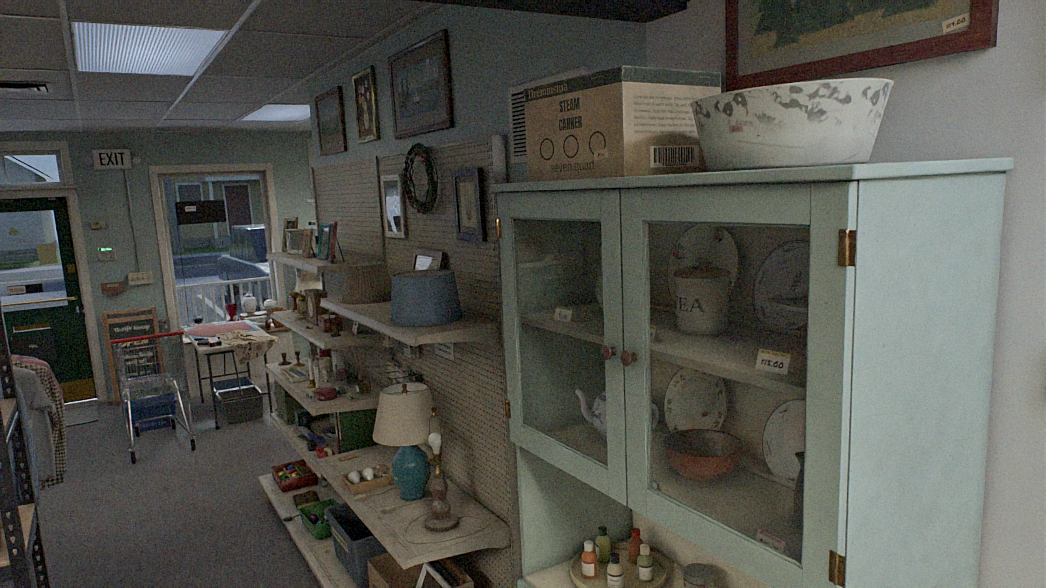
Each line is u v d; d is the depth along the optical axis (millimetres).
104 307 7002
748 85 1557
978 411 1197
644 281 1338
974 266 1134
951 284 1105
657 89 1469
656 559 1970
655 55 1824
